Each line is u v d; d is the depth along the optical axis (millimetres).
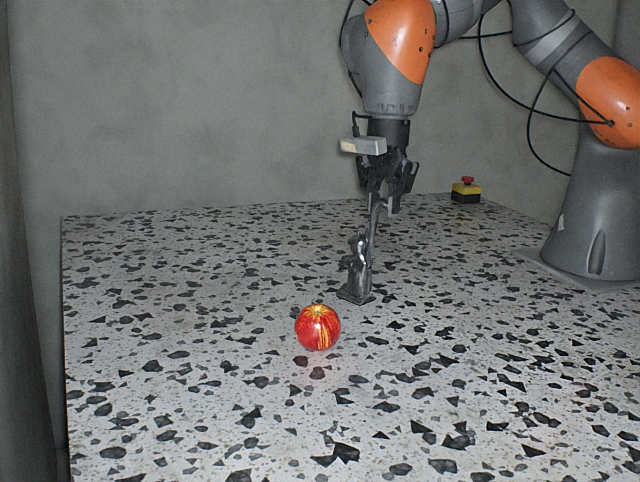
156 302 1130
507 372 949
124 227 1543
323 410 829
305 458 733
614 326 1125
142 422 783
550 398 883
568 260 1354
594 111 1223
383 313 1131
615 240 1312
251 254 1400
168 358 940
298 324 967
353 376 915
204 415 805
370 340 1027
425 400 864
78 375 880
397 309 1151
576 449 770
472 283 1296
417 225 1686
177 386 867
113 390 849
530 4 1218
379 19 983
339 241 1521
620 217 1304
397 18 972
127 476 685
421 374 931
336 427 794
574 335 1083
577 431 808
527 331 1089
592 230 1324
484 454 755
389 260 1406
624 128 1211
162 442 747
